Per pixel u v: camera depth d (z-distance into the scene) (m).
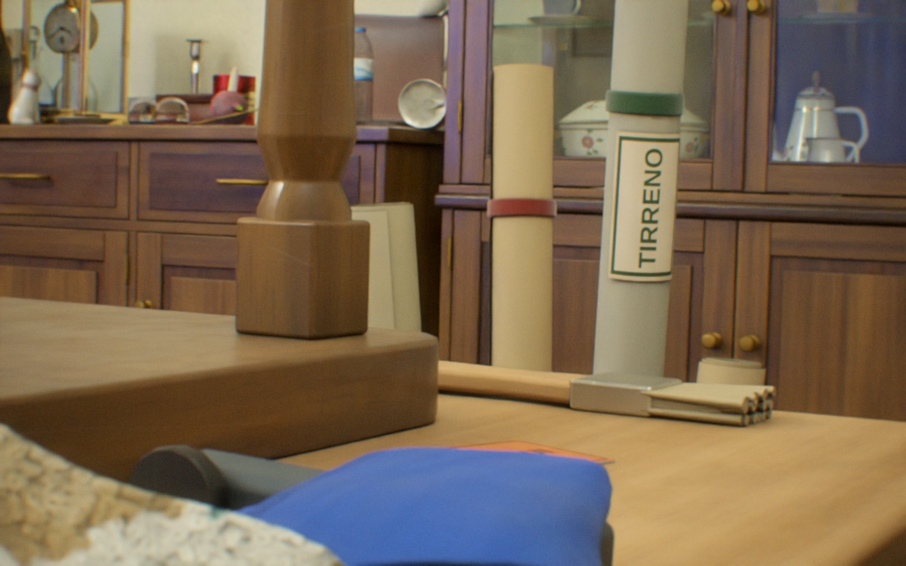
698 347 2.669
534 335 0.932
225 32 3.641
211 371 0.454
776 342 2.603
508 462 0.304
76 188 3.199
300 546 0.206
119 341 0.521
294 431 0.489
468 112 2.854
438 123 2.935
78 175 3.196
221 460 0.363
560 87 3.197
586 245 2.753
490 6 2.828
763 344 2.606
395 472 0.299
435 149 2.996
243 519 0.205
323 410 0.502
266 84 0.551
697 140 2.866
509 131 0.936
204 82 3.676
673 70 0.730
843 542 0.388
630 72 0.729
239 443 0.465
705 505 0.431
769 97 2.588
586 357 2.763
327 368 0.503
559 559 0.264
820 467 0.494
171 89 3.723
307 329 0.543
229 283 3.028
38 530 0.200
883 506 0.434
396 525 0.276
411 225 0.825
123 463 0.422
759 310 2.607
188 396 0.444
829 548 0.381
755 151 2.600
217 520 0.205
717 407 0.579
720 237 2.635
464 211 2.866
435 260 3.018
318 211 0.547
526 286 0.932
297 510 0.288
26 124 3.382
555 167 2.776
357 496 0.286
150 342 0.521
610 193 0.743
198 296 3.065
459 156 2.867
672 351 2.686
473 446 0.513
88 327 0.565
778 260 2.596
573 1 2.872
